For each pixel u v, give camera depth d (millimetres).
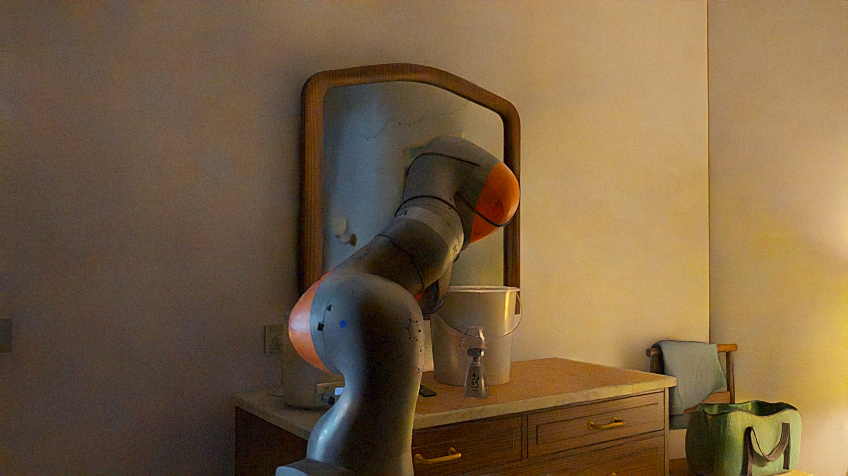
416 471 1661
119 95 1780
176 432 1844
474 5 2421
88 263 1734
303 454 1577
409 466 1188
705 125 3138
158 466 1818
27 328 1658
